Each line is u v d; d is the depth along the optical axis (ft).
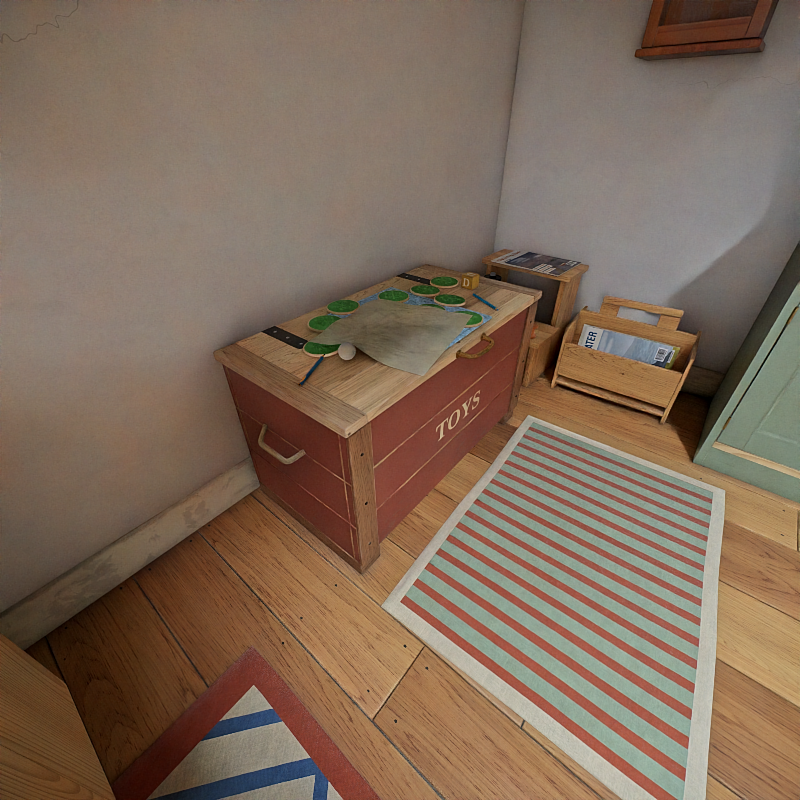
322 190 3.284
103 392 2.566
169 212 2.483
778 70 3.512
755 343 3.636
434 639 2.736
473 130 4.567
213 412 3.256
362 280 4.046
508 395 4.358
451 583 3.059
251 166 2.768
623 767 2.188
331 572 3.164
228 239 2.830
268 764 2.217
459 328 3.135
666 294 4.821
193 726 2.357
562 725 2.342
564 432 4.495
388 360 2.766
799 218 3.832
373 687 2.524
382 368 2.711
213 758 2.239
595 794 2.118
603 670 2.571
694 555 3.231
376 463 2.668
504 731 2.336
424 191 4.286
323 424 2.322
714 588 3.009
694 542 3.328
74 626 2.849
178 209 2.516
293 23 2.641
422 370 2.670
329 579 3.116
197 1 2.213
